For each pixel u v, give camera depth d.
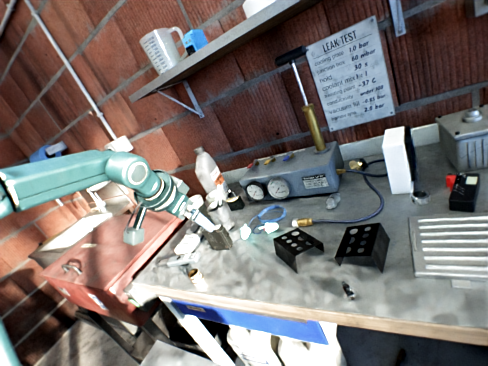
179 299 0.670
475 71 0.606
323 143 0.726
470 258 0.360
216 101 0.982
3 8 1.204
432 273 0.370
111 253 0.960
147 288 0.710
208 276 0.618
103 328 1.270
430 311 0.335
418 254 0.408
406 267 0.410
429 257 0.392
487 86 0.612
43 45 1.227
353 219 0.573
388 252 0.452
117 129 1.336
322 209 0.661
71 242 1.772
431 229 0.439
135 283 0.737
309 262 0.516
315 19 0.695
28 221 2.016
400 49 0.649
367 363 0.831
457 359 0.733
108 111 1.288
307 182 0.709
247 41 0.772
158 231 0.953
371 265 0.444
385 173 0.679
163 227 0.967
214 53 0.702
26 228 1.997
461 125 0.537
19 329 1.848
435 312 0.331
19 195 0.240
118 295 0.773
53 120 1.566
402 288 0.382
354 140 0.836
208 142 1.114
